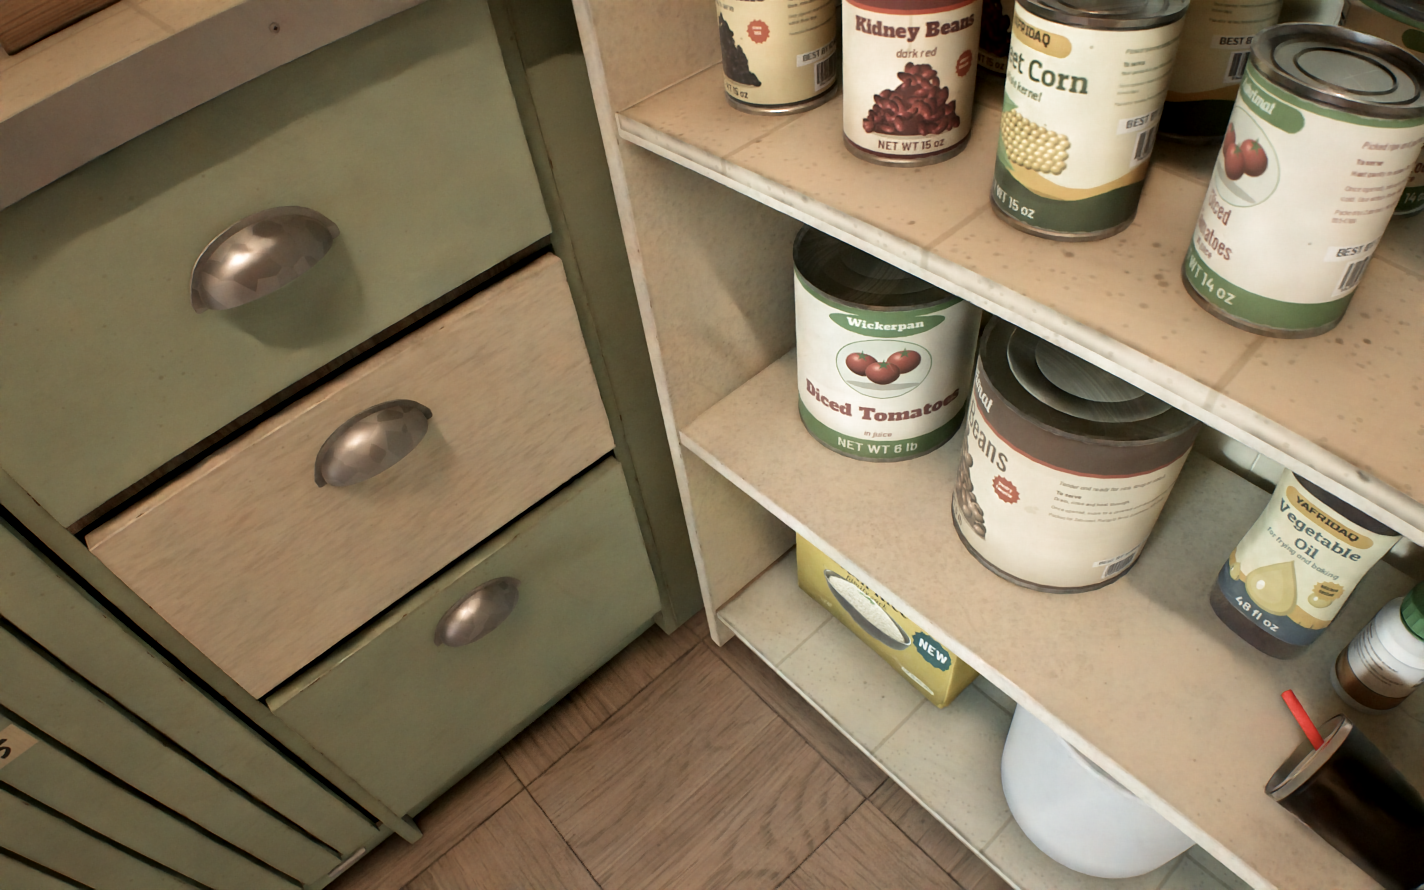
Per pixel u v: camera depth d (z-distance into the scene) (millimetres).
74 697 574
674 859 965
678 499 988
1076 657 595
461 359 647
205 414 532
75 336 451
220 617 625
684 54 569
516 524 814
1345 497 303
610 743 1070
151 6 444
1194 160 432
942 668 871
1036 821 785
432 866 996
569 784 1042
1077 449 513
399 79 497
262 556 622
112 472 508
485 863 991
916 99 429
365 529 676
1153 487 538
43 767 584
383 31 474
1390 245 368
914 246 414
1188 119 432
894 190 447
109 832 661
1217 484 672
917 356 642
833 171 467
